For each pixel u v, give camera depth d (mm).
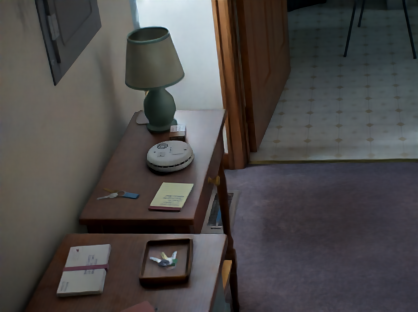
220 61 3312
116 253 1727
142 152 2175
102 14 2201
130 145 2220
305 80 4366
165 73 2146
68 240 1794
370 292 2732
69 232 1923
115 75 2312
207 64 3349
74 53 1961
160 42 2119
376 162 3501
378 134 3723
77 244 1775
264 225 3167
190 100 3455
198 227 1998
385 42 4719
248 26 3407
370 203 3219
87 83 2069
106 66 2230
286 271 2889
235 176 3534
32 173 1708
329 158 3578
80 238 1795
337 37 4880
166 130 2265
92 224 1913
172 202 1918
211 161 2096
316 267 2890
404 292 2712
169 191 1965
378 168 3454
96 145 2133
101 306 1572
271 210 3257
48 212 1793
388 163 3481
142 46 2113
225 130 3505
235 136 3498
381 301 2685
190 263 1643
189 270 1620
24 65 1675
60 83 1879
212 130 2244
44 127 1778
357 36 4856
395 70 4345
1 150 1560
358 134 3746
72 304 1588
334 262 2903
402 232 3019
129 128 2317
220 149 2341
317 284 2803
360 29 4955
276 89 4082
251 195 3378
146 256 1690
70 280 1643
